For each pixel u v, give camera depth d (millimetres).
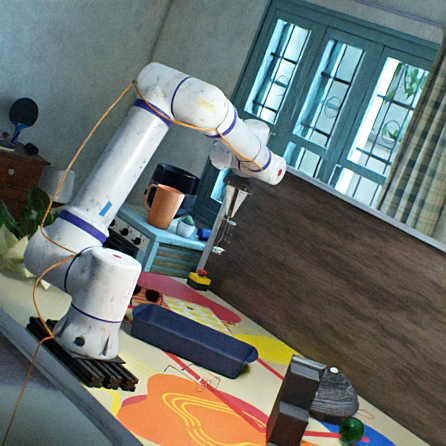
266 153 3734
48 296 3781
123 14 6202
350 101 5131
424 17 4874
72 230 3256
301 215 4421
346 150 5093
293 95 5429
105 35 6184
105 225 3315
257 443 3159
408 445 3681
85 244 3260
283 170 3867
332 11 5312
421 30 4873
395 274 4012
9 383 5113
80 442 4173
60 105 6178
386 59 5008
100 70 6244
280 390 3295
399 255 4013
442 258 3868
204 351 3636
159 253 5227
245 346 3873
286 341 4360
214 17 6014
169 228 5426
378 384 3981
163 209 5294
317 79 5349
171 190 5398
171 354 3668
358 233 4179
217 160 3882
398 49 4961
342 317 4165
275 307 4439
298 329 4323
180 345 3651
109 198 3300
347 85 5249
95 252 3184
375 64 5051
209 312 4377
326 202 4331
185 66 6131
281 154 5420
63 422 4296
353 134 5078
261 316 4490
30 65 5988
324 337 4215
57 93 6141
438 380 3790
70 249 3237
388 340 3982
